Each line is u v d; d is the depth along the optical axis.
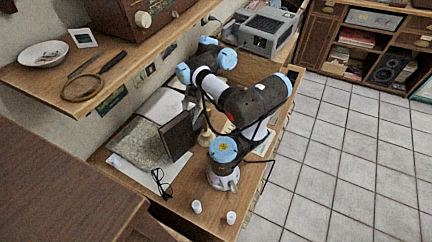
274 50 0.913
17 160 0.200
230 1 1.537
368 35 2.110
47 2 0.561
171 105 1.017
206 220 0.708
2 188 0.183
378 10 1.855
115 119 0.930
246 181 0.794
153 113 0.982
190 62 0.577
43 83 0.480
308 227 1.445
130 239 0.254
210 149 0.645
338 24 2.018
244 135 0.663
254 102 0.465
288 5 2.015
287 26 0.909
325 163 1.753
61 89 0.455
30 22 0.544
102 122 0.870
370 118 2.056
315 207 1.529
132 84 0.948
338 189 1.612
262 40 0.893
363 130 1.965
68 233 0.159
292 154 1.811
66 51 0.518
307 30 2.174
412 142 1.876
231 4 1.570
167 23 0.657
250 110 0.460
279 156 1.800
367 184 1.634
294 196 1.582
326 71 2.414
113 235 0.158
